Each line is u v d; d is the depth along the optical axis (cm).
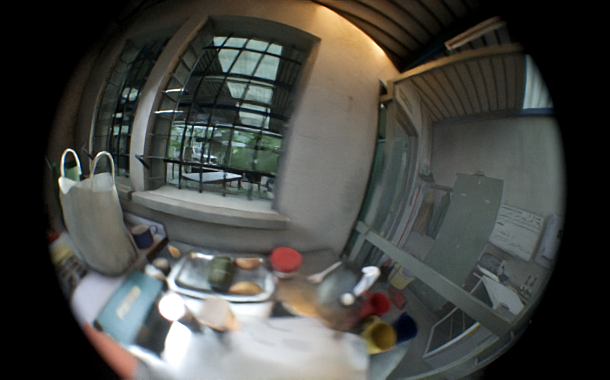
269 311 9.6
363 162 51.4
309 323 6.7
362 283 28.1
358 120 44.5
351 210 56.3
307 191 44.1
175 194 27.8
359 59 34.9
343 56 32.0
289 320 7.3
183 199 27.5
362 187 55.2
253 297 21.1
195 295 13.3
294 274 34.3
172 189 30.1
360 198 56.7
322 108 37.4
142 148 13.8
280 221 37.7
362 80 39.4
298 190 42.7
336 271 40.6
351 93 39.6
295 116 38.2
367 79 40.2
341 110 40.3
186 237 29.2
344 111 40.9
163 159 26.6
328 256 50.7
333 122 40.5
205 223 32.0
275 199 44.0
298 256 38.9
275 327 5.8
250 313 17.0
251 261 34.3
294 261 35.8
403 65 41.2
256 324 5.8
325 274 38.4
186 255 22.9
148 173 18.8
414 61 29.1
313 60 31.4
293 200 42.9
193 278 18.2
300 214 45.6
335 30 24.3
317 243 53.7
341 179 48.7
